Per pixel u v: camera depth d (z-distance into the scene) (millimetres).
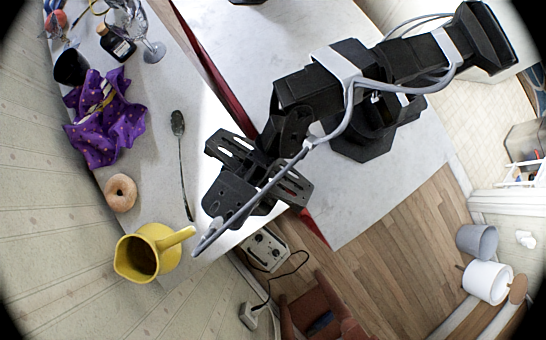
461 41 220
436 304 1284
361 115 555
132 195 516
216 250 529
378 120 509
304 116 252
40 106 449
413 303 1288
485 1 566
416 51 232
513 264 1023
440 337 1168
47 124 455
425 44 230
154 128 546
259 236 1085
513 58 194
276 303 1296
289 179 342
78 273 330
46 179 375
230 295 892
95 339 266
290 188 331
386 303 1291
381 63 229
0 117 287
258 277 1306
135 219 533
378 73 240
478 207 1202
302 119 251
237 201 255
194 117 548
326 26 656
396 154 632
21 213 269
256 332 832
